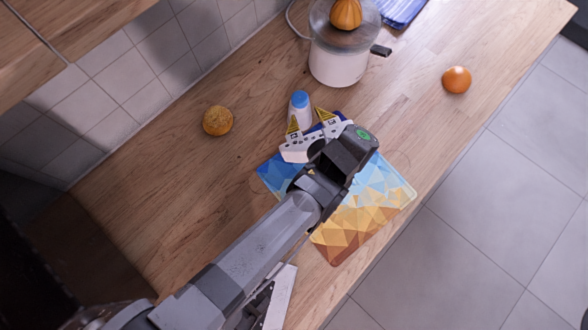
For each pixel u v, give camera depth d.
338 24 0.663
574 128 1.800
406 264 1.554
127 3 0.266
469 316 1.483
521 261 1.565
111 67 0.602
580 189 1.686
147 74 0.679
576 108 1.841
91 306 0.427
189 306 0.267
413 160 0.755
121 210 0.709
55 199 0.616
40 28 0.240
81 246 0.543
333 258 0.680
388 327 1.464
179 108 0.791
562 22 0.891
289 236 0.360
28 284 0.416
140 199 0.717
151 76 0.692
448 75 0.804
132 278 0.600
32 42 0.236
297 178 0.436
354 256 0.683
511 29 0.881
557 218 1.635
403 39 0.866
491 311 1.491
